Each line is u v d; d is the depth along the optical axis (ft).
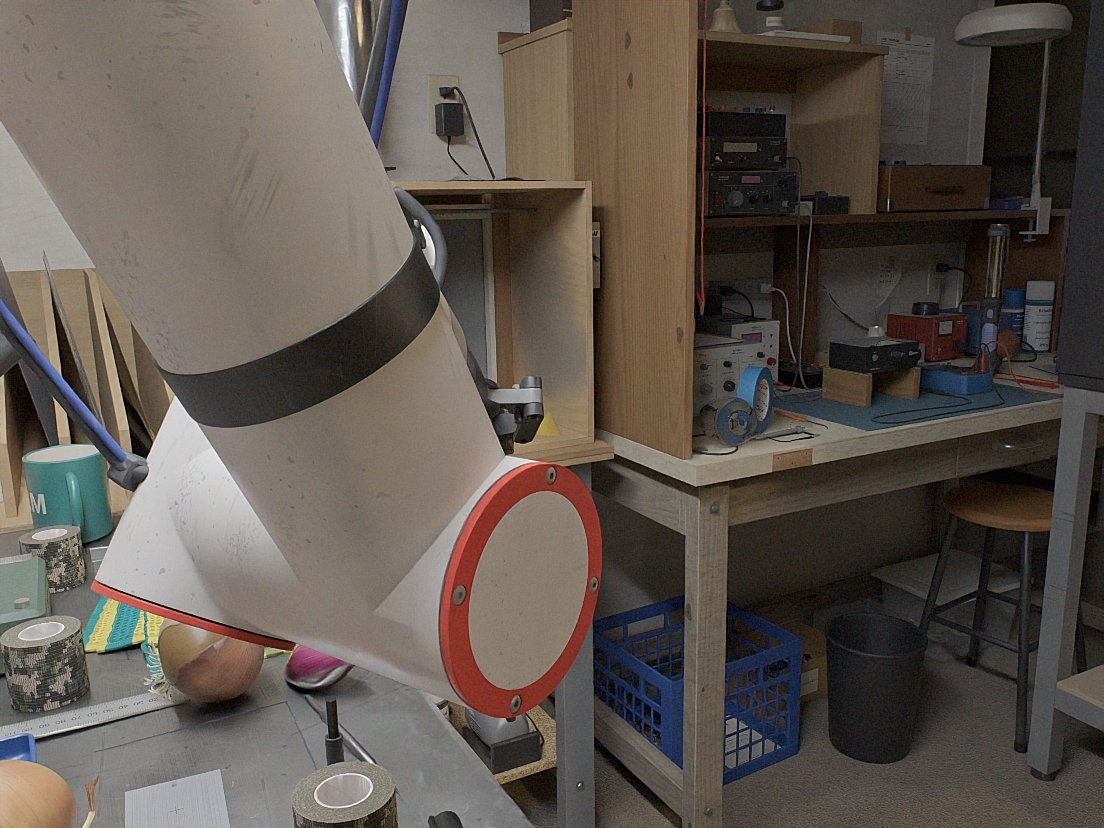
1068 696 6.221
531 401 1.806
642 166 5.004
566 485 0.977
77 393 5.471
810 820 6.122
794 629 8.259
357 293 0.744
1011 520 6.733
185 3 0.604
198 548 1.065
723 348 5.880
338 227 0.719
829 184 7.283
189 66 0.618
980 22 5.965
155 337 0.745
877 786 6.464
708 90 7.255
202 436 1.121
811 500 5.646
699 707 5.352
